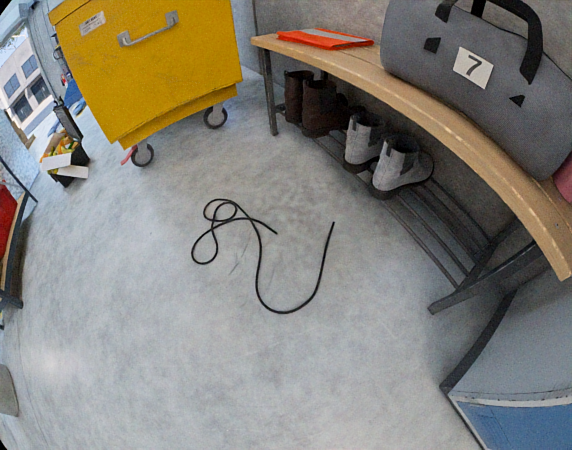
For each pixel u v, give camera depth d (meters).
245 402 0.444
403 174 0.515
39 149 1.468
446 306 0.468
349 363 0.492
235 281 0.617
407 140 0.499
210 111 0.918
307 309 0.572
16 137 0.719
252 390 0.462
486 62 0.176
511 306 0.428
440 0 0.199
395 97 0.328
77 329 0.502
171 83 0.617
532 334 0.247
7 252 0.489
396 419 0.396
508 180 0.220
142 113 0.631
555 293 0.250
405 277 0.604
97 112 0.504
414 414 0.395
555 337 0.167
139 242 0.691
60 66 1.848
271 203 0.755
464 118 0.298
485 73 0.190
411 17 0.228
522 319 0.327
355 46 0.497
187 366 0.488
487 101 0.218
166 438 0.360
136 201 0.794
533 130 0.167
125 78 0.492
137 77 0.519
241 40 1.297
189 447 0.355
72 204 0.826
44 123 2.287
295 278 0.619
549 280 0.308
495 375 0.263
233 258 0.655
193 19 0.471
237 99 1.174
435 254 0.635
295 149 0.897
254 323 0.555
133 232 0.714
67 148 0.921
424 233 0.676
